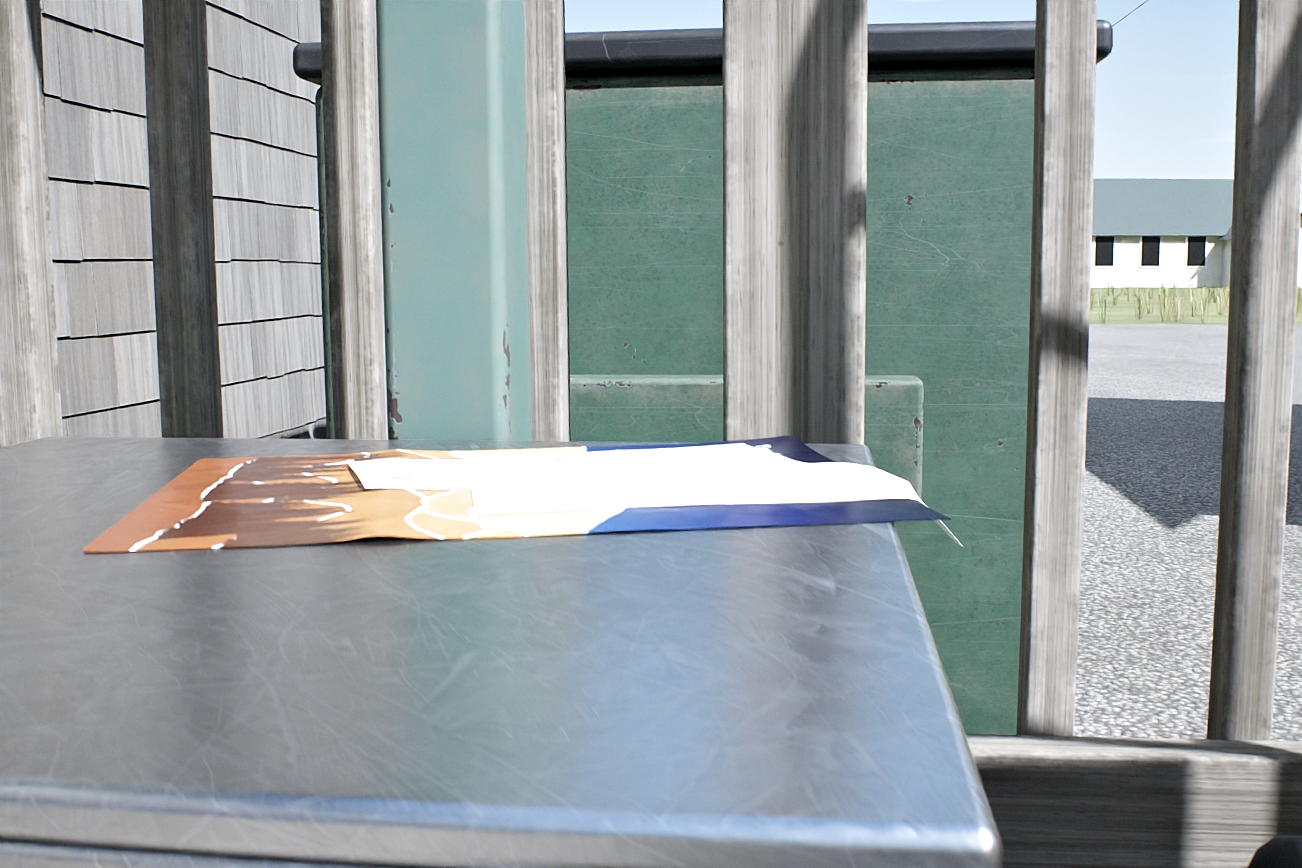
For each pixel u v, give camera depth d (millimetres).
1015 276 1584
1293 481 4658
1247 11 798
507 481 529
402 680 277
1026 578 860
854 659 289
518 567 383
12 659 291
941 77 1567
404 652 297
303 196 3013
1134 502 4272
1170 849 818
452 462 587
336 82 863
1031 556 845
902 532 1640
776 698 263
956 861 200
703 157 1614
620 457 598
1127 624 2803
